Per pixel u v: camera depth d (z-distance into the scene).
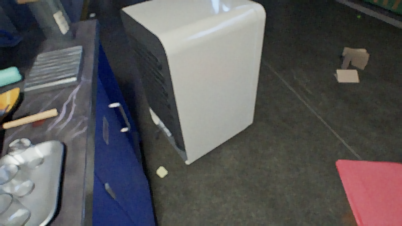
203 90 1.125
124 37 2.919
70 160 0.474
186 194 1.342
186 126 1.200
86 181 0.440
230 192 1.338
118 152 0.783
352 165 1.408
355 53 2.076
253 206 1.270
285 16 3.144
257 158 1.499
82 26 0.993
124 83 2.185
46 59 0.758
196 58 0.984
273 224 1.195
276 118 1.751
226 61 1.110
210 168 1.463
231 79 1.212
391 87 1.946
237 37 1.064
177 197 1.331
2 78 0.663
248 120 1.582
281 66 2.258
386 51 2.367
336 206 1.245
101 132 0.644
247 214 1.240
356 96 1.885
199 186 1.376
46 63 0.731
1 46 0.879
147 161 1.525
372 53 2.352
